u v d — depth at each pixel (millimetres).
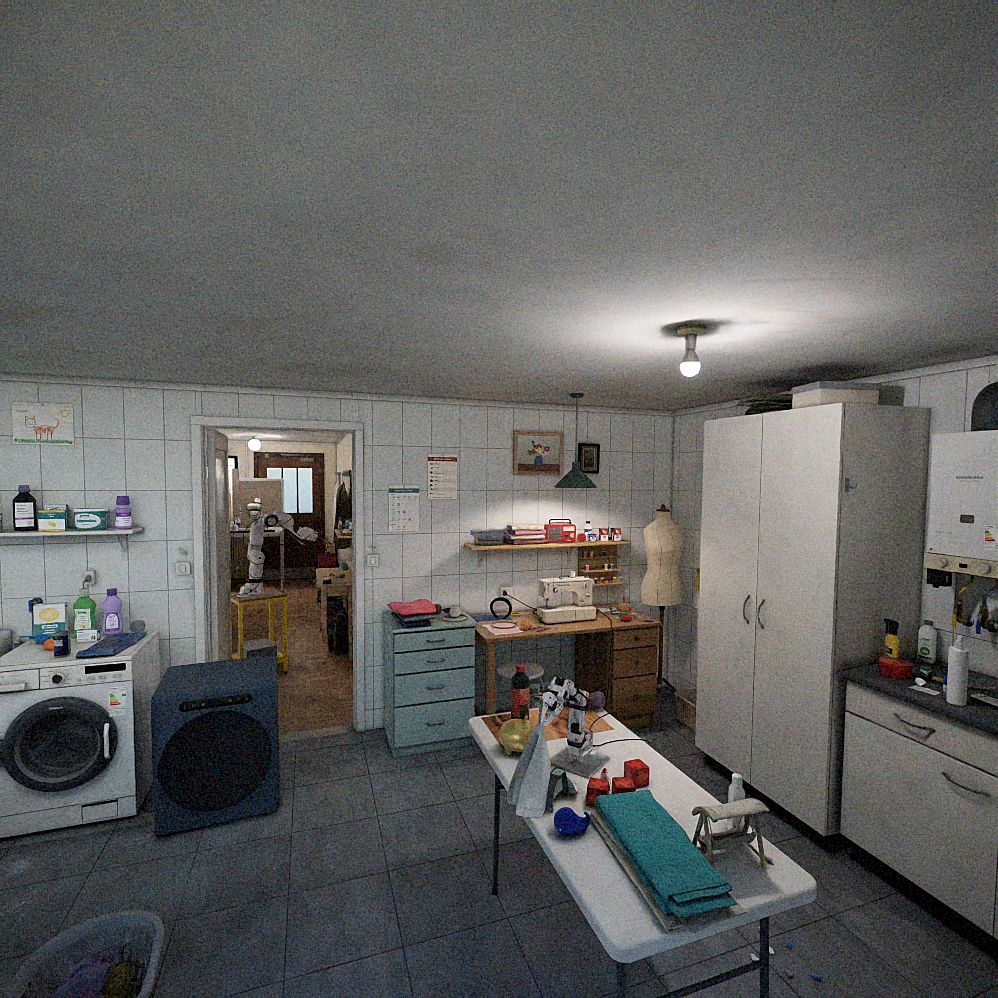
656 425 4407
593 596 4298
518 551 4065
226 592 4053
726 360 2513
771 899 1321
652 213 1118
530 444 4034
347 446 6579
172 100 791
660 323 1917
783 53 694
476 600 3976
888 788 2301
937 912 2190
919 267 1391
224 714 2670
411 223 1172
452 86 758
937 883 2124
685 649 4346
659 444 4426
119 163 954
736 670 3037
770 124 834
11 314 1874
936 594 2597
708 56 700
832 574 2471
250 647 4737
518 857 2517
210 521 3481
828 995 1857
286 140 884
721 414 3940
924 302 1666
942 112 803
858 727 2425
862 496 2490
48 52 703
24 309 1815
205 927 2115
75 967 1701
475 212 1120
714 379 3001
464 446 3883
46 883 2333
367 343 2245
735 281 1501
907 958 2003
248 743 2719
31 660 2632
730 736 3085
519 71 729
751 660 2932
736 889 1351
